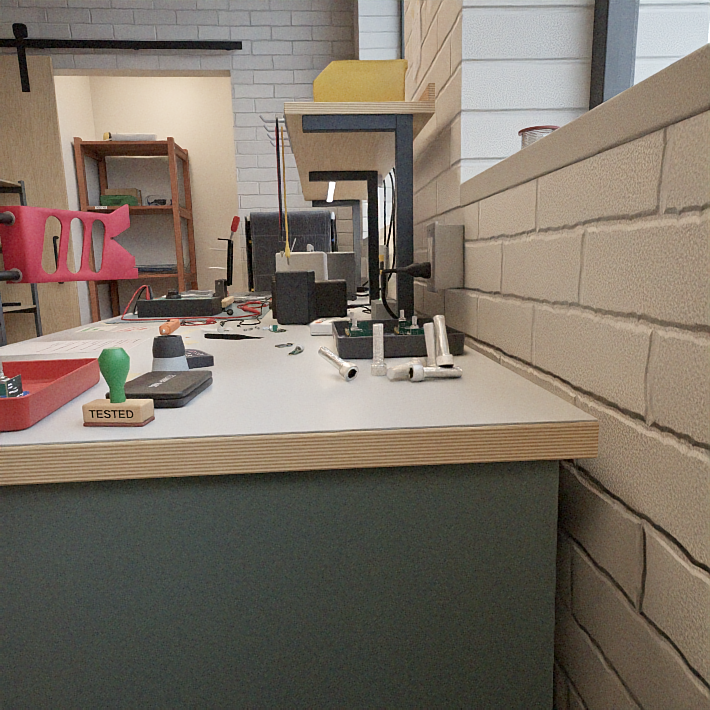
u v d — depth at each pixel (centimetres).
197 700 46.5
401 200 101.0
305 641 46.3
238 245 393.6
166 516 43.8
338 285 128.1
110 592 44.5
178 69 313.4
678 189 37.3
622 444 45.2
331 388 56.6
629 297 43.4
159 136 379.1
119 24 308.1
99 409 44.8
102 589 44.4
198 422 45.5
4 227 169.6
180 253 352.4
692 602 37.4
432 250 92.7
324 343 88.6
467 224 89.5
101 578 44.3
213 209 388.7
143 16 308.2
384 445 43.0
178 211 348.5
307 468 42.9
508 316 71.4
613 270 45.7
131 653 45.5
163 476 42.3
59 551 43.7
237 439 42.2
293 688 46.9
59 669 45.3
